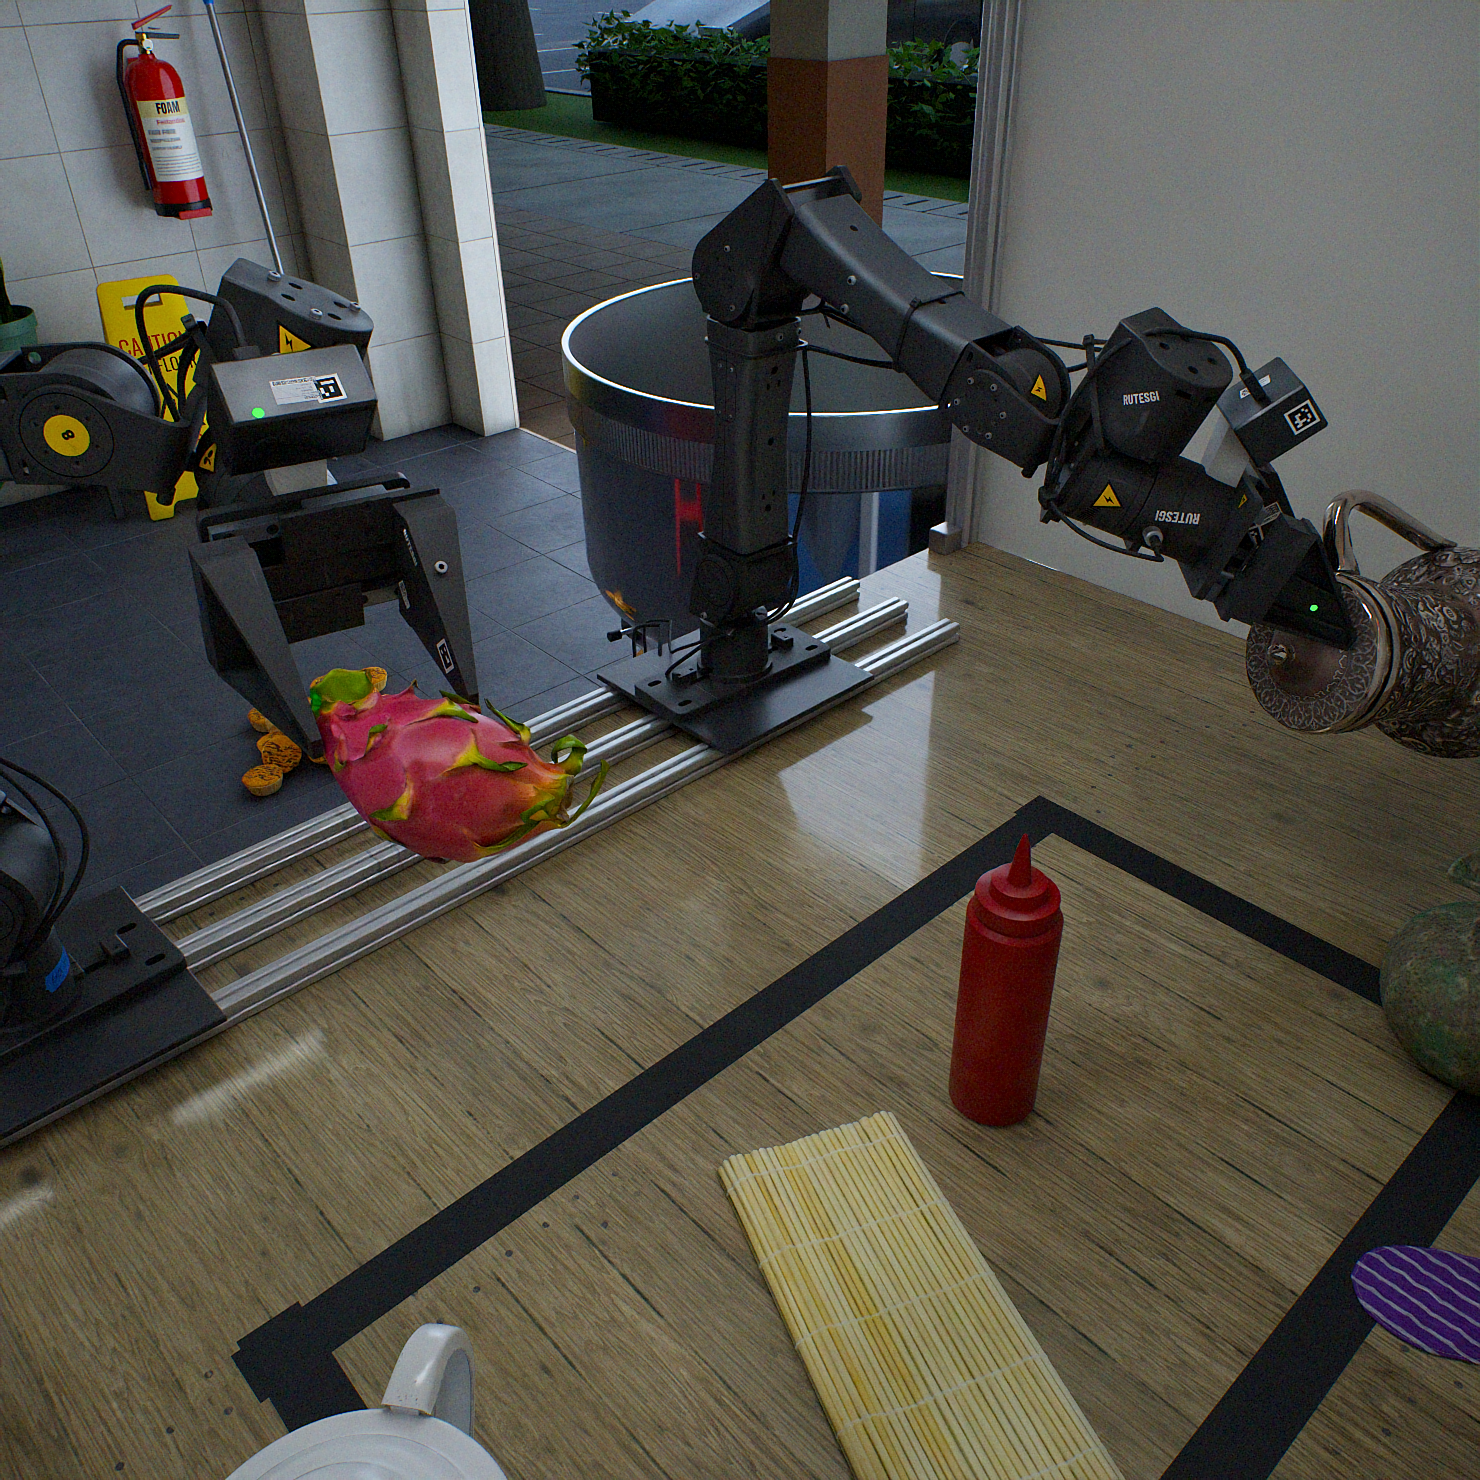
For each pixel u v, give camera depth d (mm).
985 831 1041
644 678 1209
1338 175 1065
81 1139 795
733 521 1073
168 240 3706
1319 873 987
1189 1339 670
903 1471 606
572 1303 694
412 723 564
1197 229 1172
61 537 3504
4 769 2540
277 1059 848
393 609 3096
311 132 3664
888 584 1426
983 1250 717
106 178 3537
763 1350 669
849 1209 731
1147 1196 744
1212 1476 611
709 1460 622
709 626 1157
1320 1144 773
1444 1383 647
